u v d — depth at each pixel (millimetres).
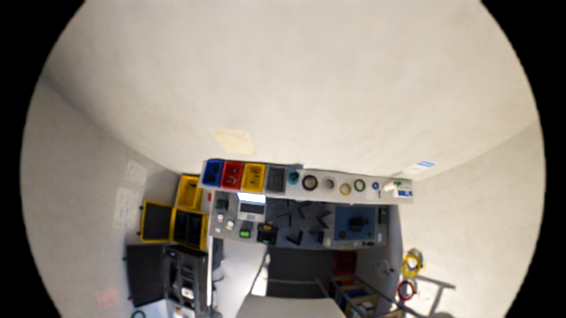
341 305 1521
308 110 517
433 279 609
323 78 365
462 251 429
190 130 702
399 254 1192
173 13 137
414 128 466
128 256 793
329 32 223
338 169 1088
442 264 584
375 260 1615
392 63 249
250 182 1106
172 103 477
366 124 534
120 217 821
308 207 1596
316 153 868
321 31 224
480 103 155
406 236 1166
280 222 1548
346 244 1457
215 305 1883
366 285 1593
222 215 1551
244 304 1121
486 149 310
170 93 419
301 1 157
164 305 1112
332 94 421
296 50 287
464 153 466
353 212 1574
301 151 865
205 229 1553
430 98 293
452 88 204
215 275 2091
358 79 339
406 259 1015
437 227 774
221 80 392
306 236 1505
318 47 269
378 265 1449
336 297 1574
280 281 1927
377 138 612
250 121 618
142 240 1011
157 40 194
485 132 231
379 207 1588
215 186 1051
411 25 123
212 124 648
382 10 125
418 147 590
